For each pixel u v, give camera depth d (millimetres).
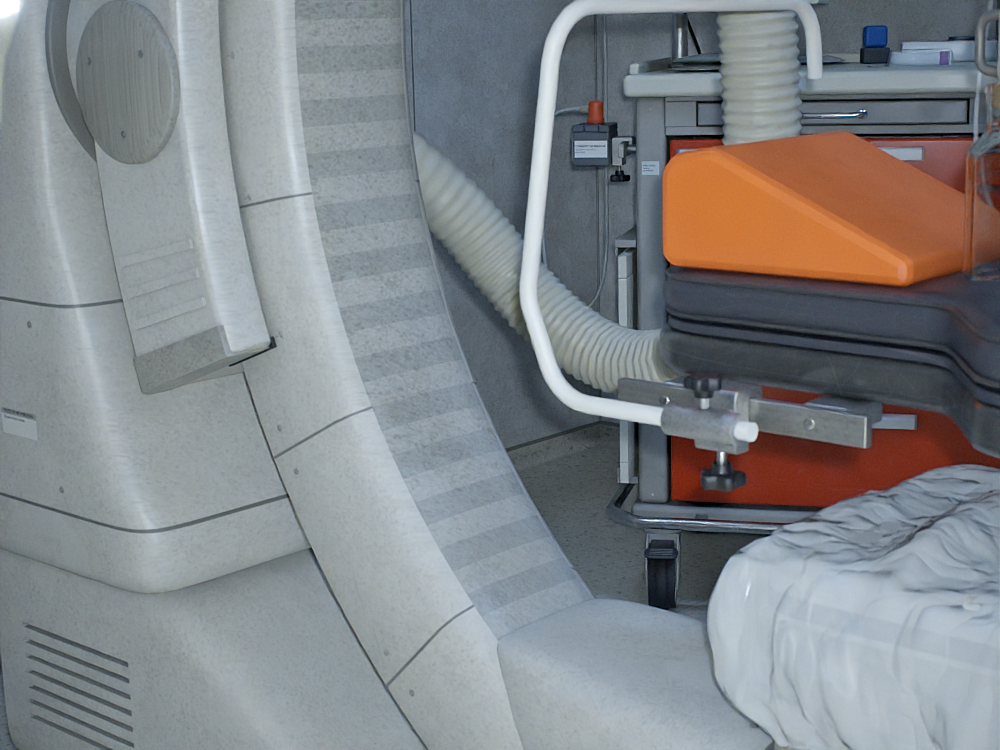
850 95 2916
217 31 1800
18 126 1943
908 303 1296
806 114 2894
